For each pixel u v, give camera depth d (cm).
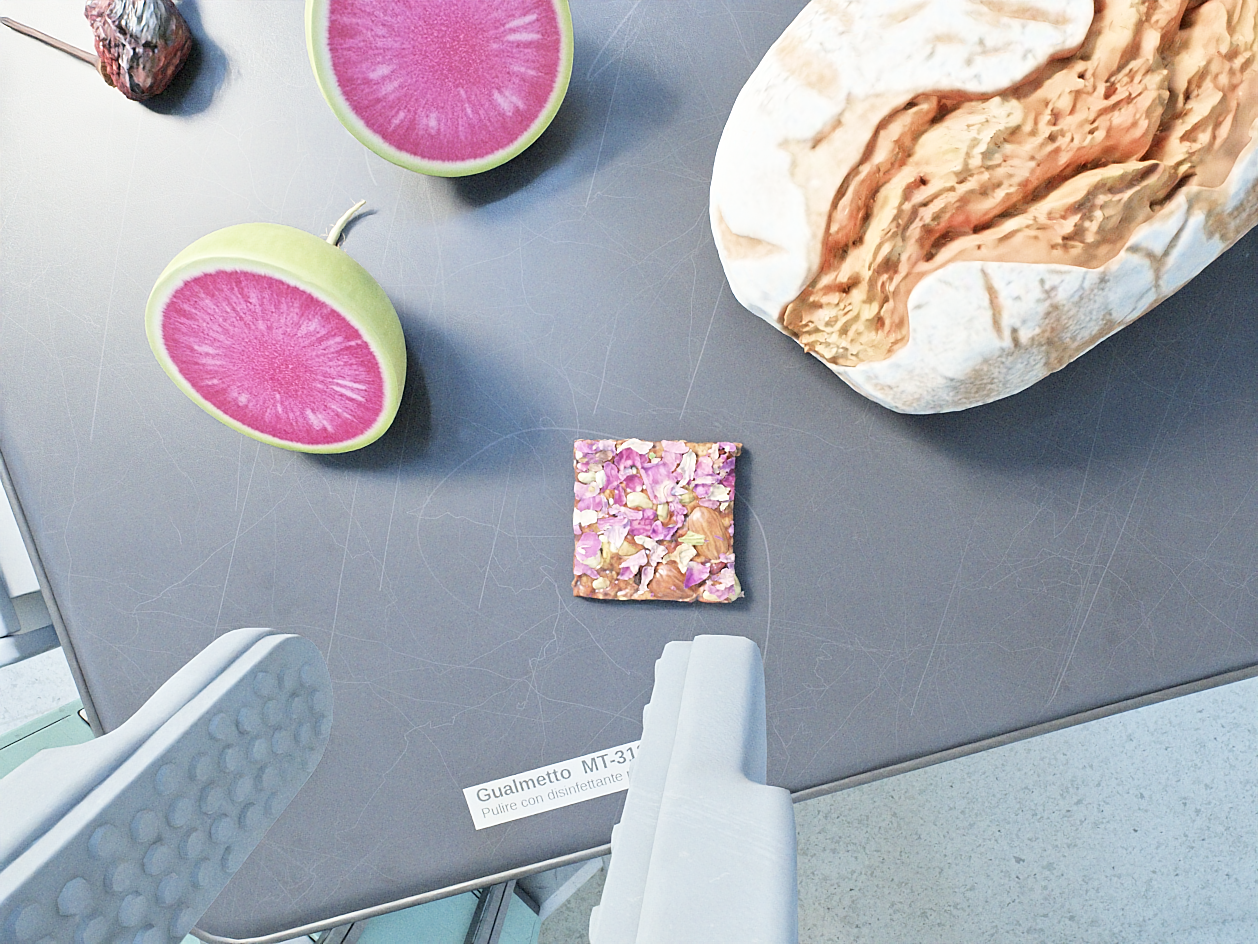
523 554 30.3
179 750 8.4
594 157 28.9
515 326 29.6
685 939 5.5
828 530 29.7
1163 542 29.3
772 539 29.8
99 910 7.4
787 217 23.5
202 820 8.7
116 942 7.6
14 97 29.7
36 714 125.5
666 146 28.8
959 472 29.3
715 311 29.2
